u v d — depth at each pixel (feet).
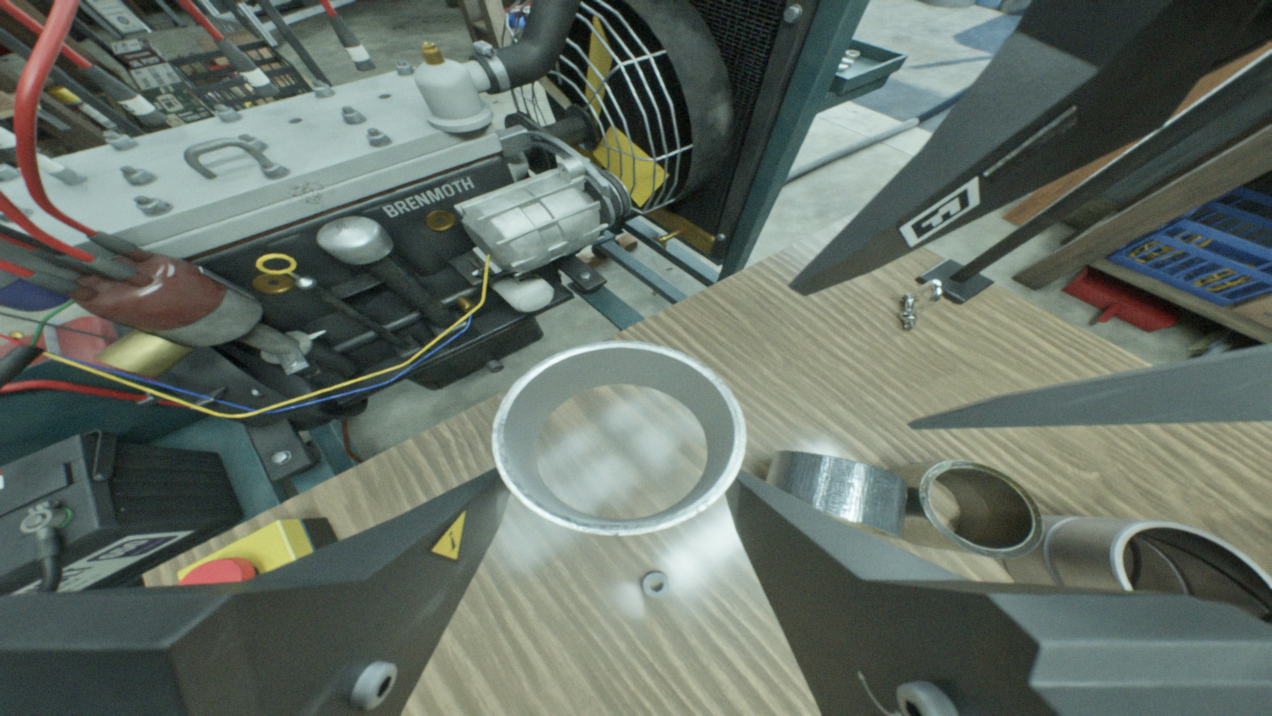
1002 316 1.498
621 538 1.100
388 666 0.200
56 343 2.106
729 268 2.773
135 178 1.269
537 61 1.422
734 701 0.913
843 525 0.255
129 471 1.784
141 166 1.349
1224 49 0.210
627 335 1.469
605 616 1.003
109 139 1.380
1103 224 3.771
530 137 1.884
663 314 1.520
